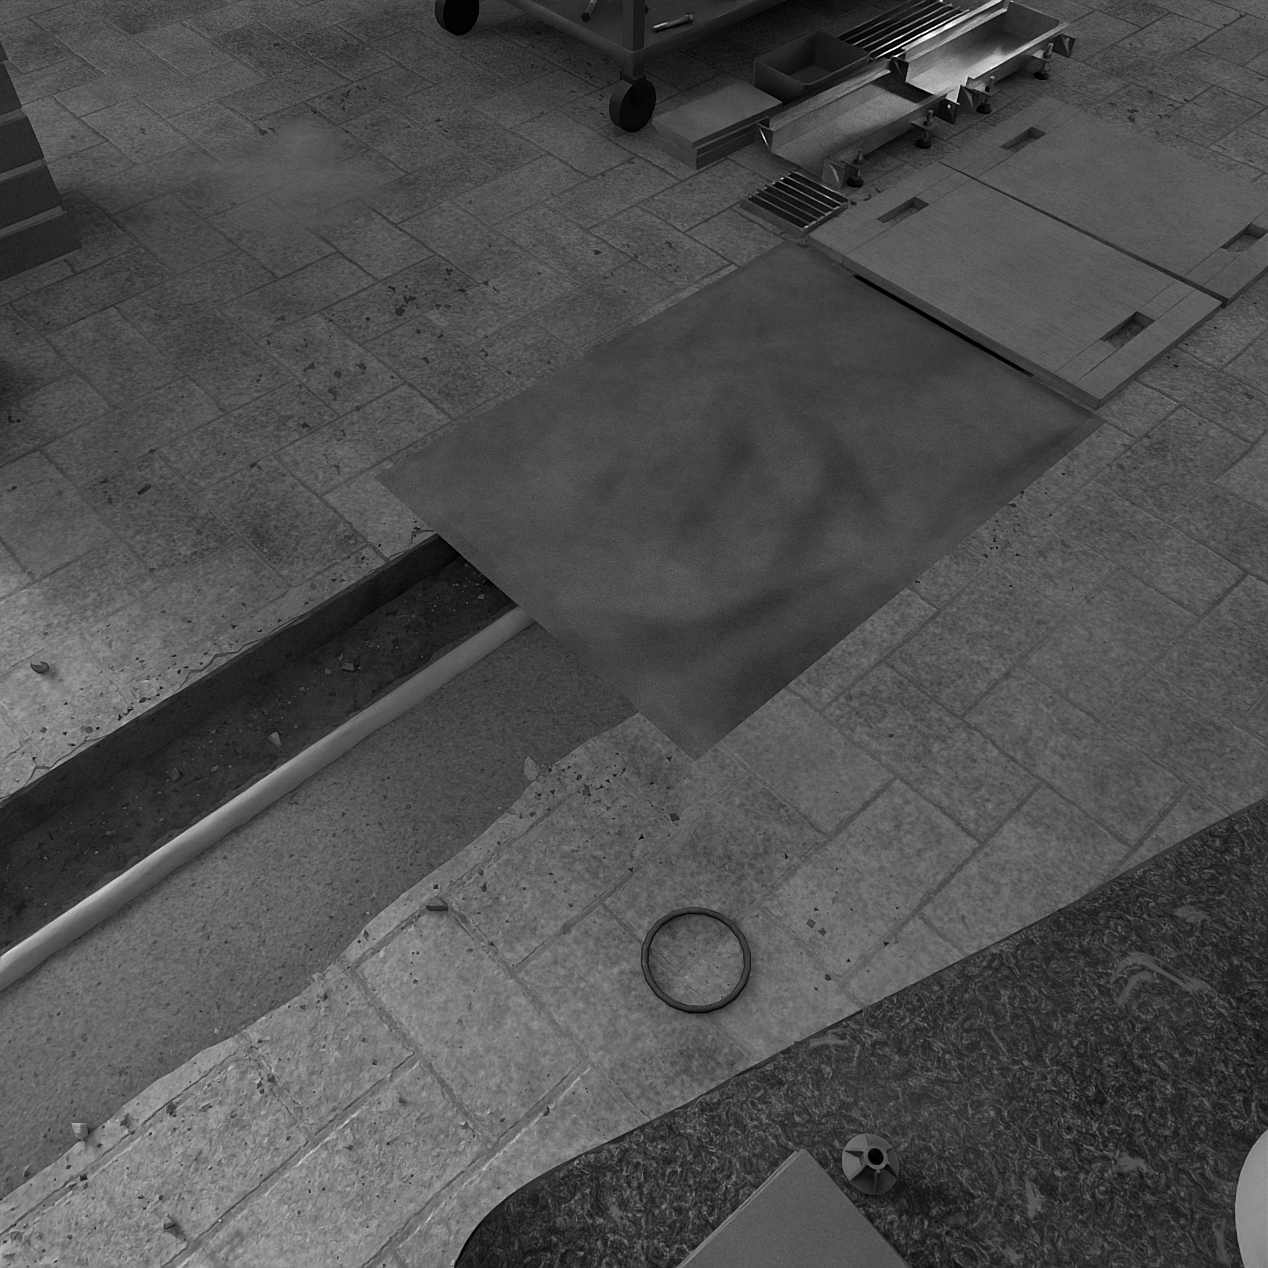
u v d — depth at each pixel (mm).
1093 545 1581
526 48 2469
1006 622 1494
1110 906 1245
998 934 1227
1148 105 2344
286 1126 1098
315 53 2444
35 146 1826
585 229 2044
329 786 1341
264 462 1665
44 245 1929
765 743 1374
